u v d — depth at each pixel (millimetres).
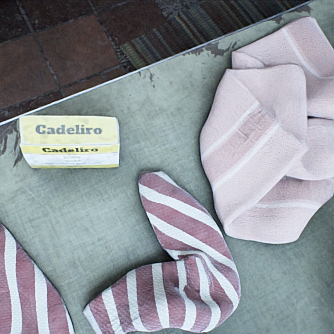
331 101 357
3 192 350
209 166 360
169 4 1573
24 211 346
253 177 353
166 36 1513
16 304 314
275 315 337
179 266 318
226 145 360
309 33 415
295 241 361
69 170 362
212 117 374
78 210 351
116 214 353
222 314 296
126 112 388
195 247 331
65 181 359
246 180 355
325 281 351
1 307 314
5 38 1445
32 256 334
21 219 343
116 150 322
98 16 1521
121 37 1497
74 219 348
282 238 337
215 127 368
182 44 1508
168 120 390
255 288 343
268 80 383
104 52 1467
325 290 349
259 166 351
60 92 1394
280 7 1615
